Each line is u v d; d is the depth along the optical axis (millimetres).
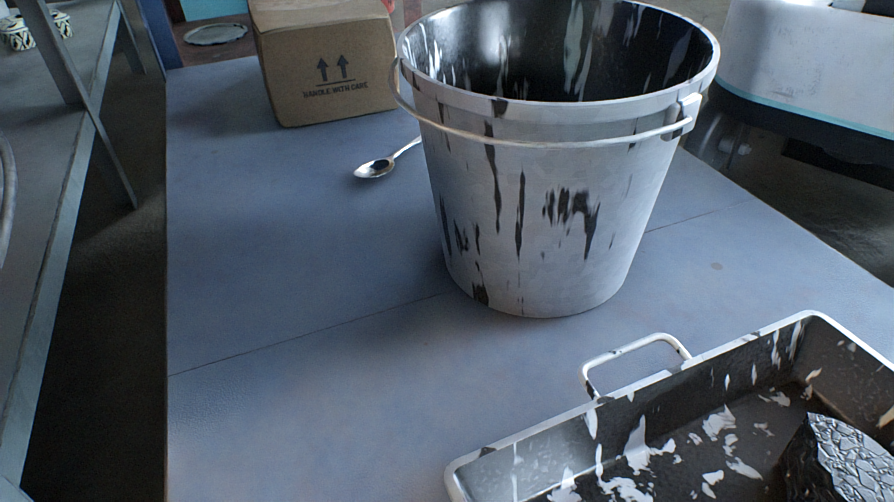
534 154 430
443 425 479
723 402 478
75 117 962
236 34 1566
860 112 794
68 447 714
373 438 472
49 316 628
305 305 598
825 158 1048
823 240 980
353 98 918
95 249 1031
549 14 606
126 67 1741
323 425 483
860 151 820
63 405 765
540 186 450
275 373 529
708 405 472
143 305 912
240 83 1073
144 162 1276
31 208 747
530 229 486
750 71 877
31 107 1000
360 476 446
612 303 585
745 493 423
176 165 839
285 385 518
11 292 618
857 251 954
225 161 843
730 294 589
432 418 485
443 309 586
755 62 865
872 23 745
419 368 528
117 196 1132
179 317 591
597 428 427
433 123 435
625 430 441
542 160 432
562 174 439
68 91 993
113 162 1056
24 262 659
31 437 727
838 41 775
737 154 1054
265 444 471
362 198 753
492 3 594
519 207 471
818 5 793
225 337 566
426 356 538
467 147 454
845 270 611
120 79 1667
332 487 440
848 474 364
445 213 545
